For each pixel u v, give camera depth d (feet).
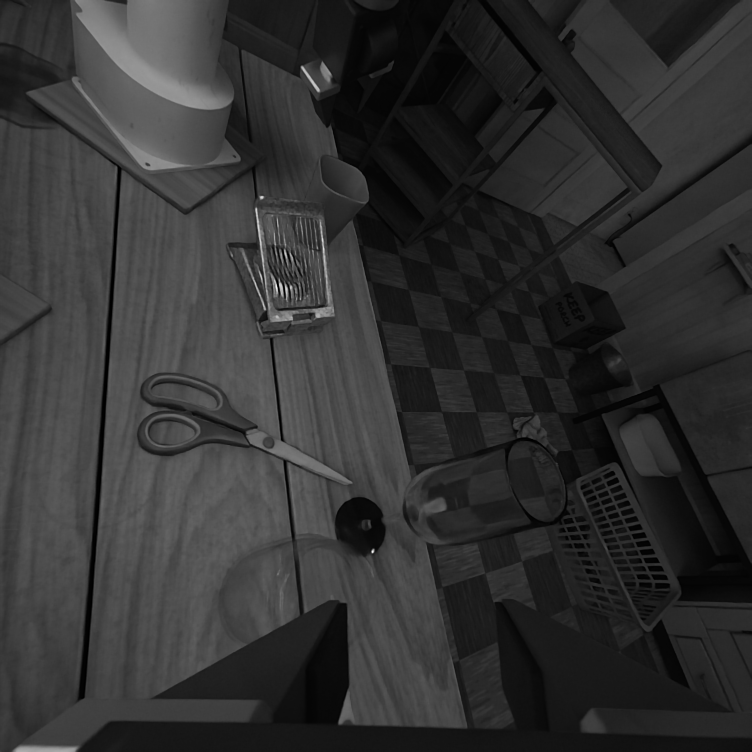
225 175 1.584
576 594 5.615
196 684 0.209
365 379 1.557
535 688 0.216
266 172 1.764
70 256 1.166
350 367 1.543
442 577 4.678
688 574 6.331
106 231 1.256
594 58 7.374
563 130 8.625
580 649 0.230
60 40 1.480
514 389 7.043
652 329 8.215
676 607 5.801
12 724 0.752
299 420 1.332
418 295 6.731
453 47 5.626
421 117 6.122
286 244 1.641
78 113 1.350
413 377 5.835
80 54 1.288
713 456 5.739
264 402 1.293
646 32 7.713
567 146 9.052
